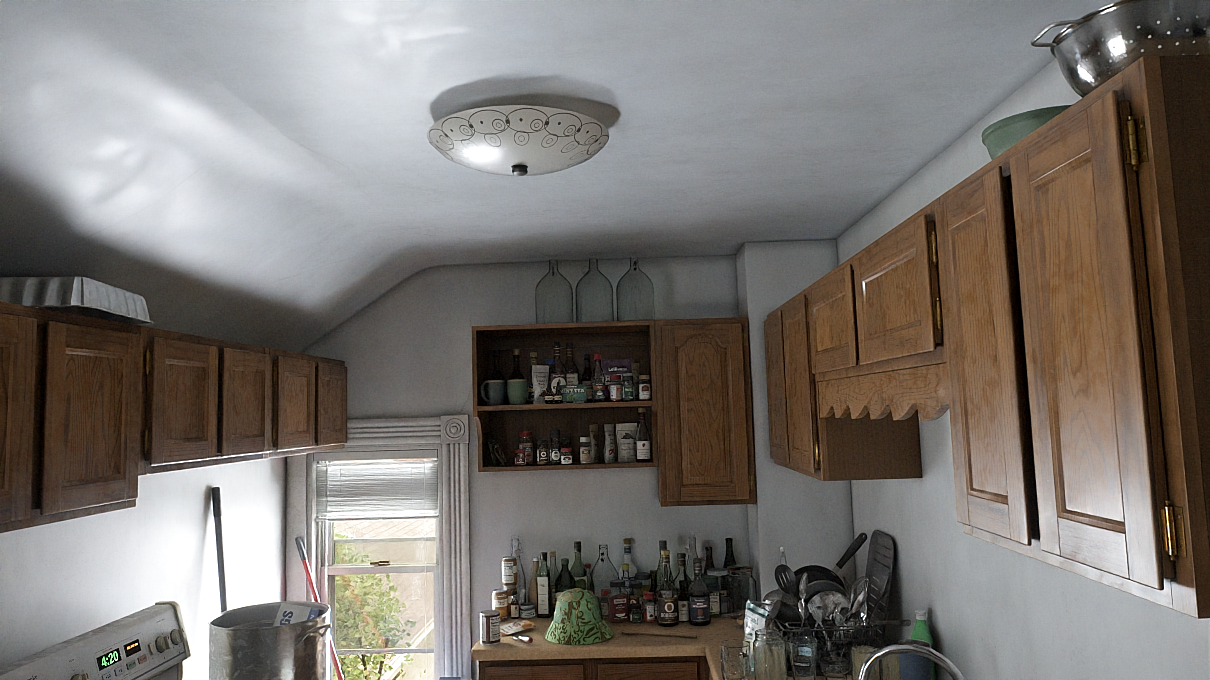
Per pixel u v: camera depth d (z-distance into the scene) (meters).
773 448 3.240
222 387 2.478
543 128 1.780
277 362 2.877
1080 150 1.004
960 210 1.370
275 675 2.565
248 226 2.398
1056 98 1.666
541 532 3.633
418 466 3.698
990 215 1.258
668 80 1.722
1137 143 0.925
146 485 2.613
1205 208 0.891
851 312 2.055
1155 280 0.901
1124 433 0.933
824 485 3.336
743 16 1.448
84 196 1.807
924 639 2.410
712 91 1.789
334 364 3.484
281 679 2.572
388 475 3.693
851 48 1.592
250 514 3.324
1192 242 0.887
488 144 1.818
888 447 2.520
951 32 1.534
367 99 1.774
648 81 1.724
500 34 1.489
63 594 2.211
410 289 3.758
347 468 3.706
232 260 2.523
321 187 2.413
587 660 2.983
